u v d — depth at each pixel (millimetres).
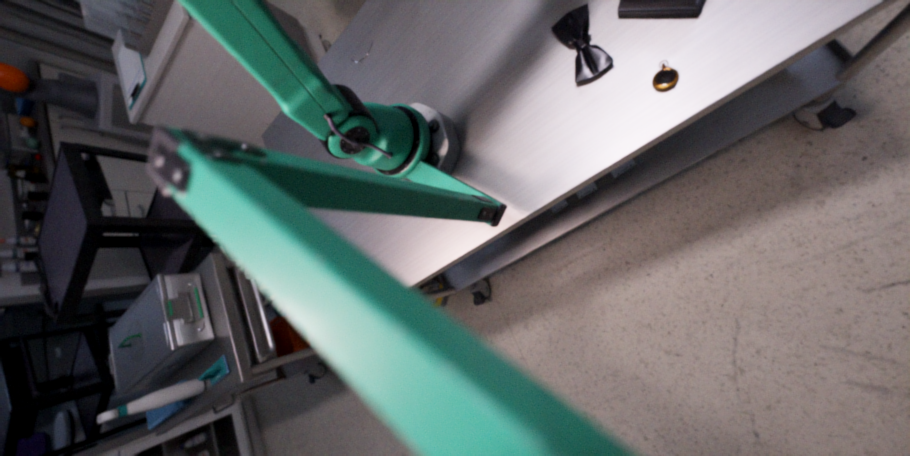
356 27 836
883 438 996
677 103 488
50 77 2744
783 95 879
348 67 850
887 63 998
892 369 987
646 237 1290
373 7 806
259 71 367
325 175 261
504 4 630
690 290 1217
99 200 1686
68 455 2957
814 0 422
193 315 1260
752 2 450
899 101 986
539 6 595
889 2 406
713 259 1184
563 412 95
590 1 551
